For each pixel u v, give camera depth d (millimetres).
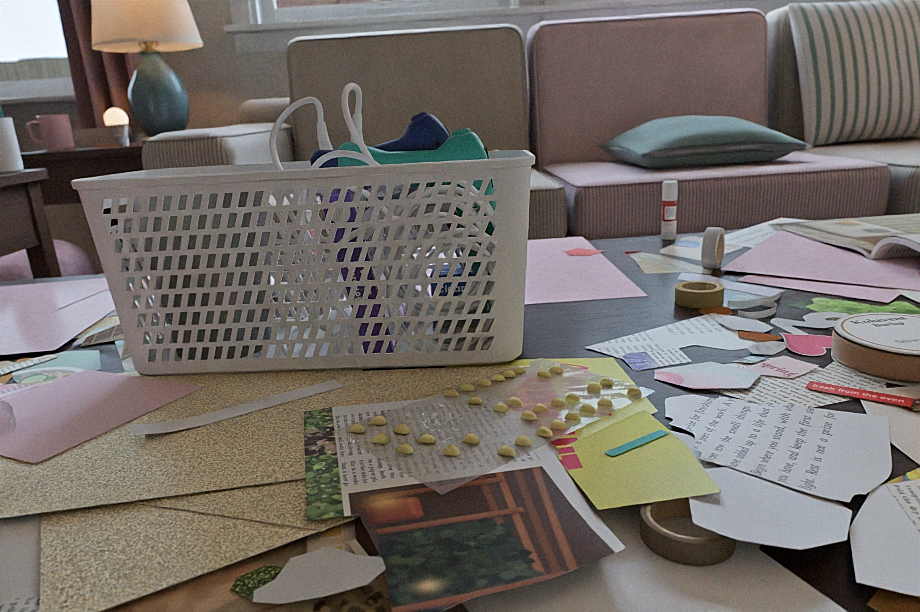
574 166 1909
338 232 471
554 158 2124
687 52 2083
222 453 364
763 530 265
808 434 365
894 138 2142
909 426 365
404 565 258
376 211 449
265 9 2502
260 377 487
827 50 1967
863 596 249
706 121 1710
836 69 1956
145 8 1973
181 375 500
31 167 1896
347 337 481
